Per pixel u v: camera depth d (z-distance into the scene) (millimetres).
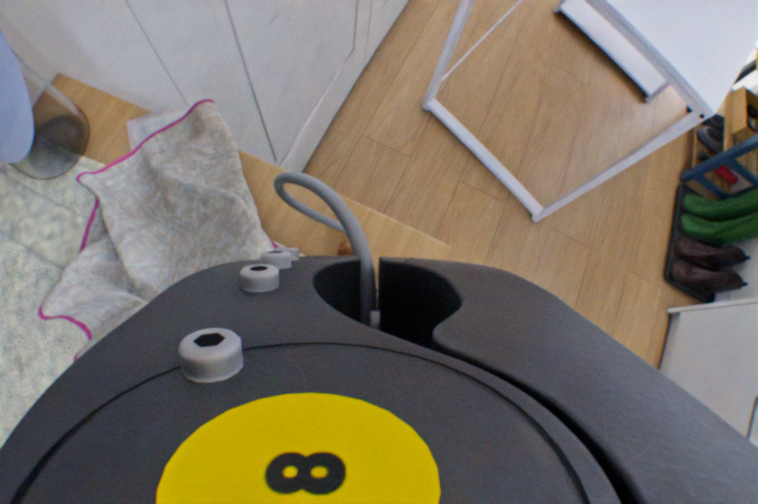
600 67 1535
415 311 83
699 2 654
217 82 534
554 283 1280
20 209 236
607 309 1289
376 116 1318
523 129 1393
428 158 1310
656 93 1463
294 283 59
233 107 619
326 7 764
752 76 1759
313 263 78
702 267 1385
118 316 227
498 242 1281
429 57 1406
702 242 1415
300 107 935
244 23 519
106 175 242
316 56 862
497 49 1464
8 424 205
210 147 261
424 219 1262
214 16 450
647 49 602
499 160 1348
